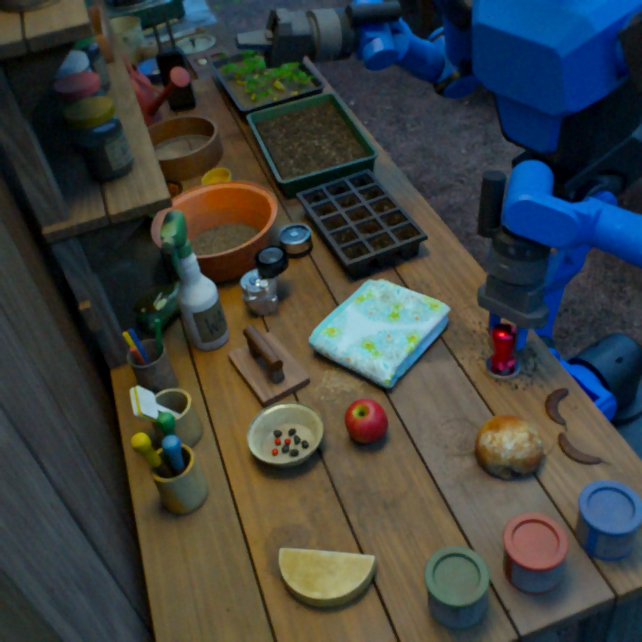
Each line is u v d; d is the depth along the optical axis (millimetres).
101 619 870
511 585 1008
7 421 764
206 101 2190
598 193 1361
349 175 1756
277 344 1384
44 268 1230
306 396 1304
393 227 1531
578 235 1043
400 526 1095
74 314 1369
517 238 1094
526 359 1297
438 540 1071
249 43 1296
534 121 1222
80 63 1368
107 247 1267
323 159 1791
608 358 1883
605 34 1049
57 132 1434
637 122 1259
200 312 1351
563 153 1231
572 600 982
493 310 1199
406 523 1098
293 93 2032
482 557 1043
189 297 1336
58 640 685
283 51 1317
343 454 1203
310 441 1226
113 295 1584
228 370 1376
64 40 1017
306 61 2295
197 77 2532
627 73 1098
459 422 1218
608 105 1153
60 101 1409
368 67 1379
